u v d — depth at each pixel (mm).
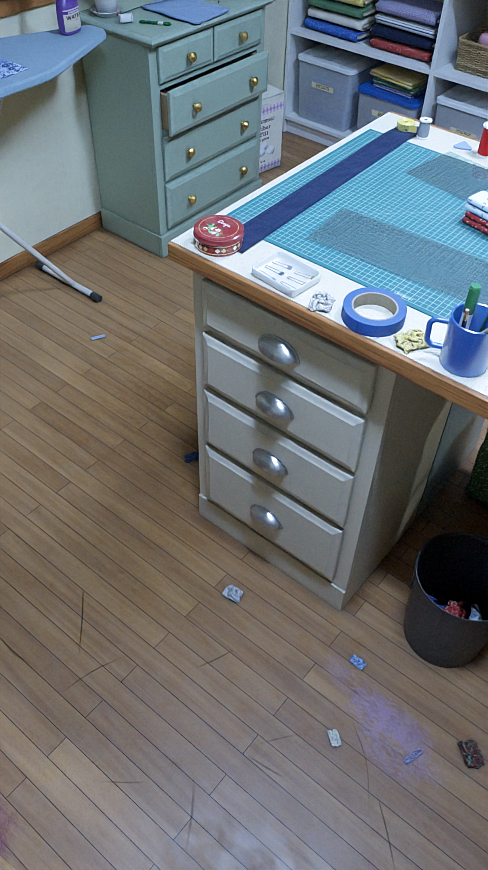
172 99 2559
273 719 1698
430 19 3096
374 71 3413
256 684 1756
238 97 2825
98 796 1574
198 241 1406
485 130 1689
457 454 2133
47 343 2616
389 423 1418
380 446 1446
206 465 1901
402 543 2050
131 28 2459
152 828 1533
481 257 1425
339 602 1872
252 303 1434
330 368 1377
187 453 2265
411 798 1586
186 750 1645
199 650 1812
